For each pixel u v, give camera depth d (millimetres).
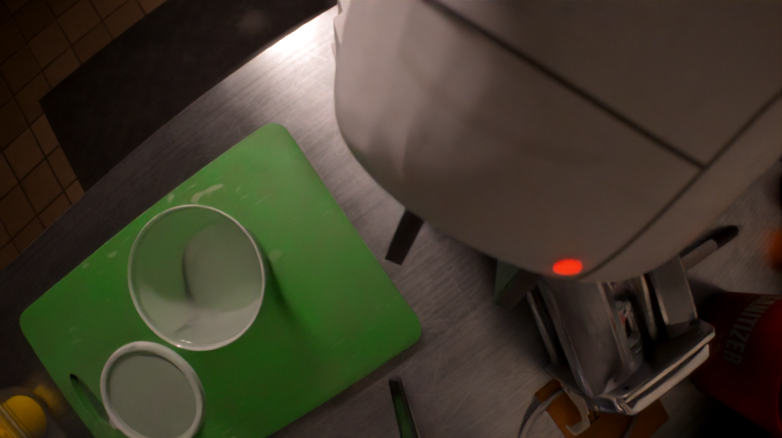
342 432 371
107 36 1209
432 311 382
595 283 291
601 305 290
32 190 1172
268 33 1256
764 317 316
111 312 343
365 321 365
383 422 375
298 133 374
